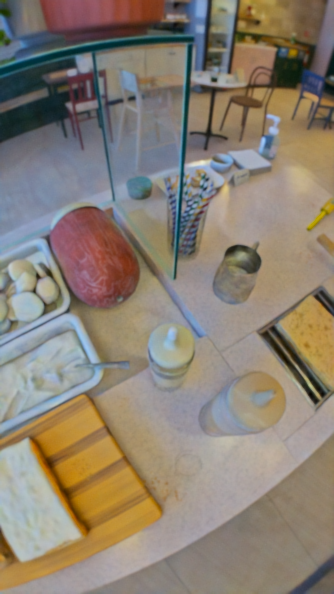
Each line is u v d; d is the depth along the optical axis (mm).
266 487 394
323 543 900
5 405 470
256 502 1052
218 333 550
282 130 3011
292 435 441
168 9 2573
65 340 543
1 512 308
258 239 688
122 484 372
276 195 795
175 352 334
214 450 433
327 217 755
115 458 394
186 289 604
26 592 271
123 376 549
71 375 514
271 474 406
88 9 151
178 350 335
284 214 748
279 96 3946
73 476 374
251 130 2921
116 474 380
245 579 838
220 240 682
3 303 539
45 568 283
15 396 484
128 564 322
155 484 401
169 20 2585
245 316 571
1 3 191
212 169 820
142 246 667
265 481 400
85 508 348
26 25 223
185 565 893
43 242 654
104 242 521
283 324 538
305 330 530
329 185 2368
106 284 513
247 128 2947
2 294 593
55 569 285
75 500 353
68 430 414
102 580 303
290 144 2791
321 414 459
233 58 3335
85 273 506
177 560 908
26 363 524
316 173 2469
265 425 243
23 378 503
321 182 2381
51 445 399
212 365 515
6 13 185
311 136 3009
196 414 467
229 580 841
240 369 511
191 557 916
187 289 604
